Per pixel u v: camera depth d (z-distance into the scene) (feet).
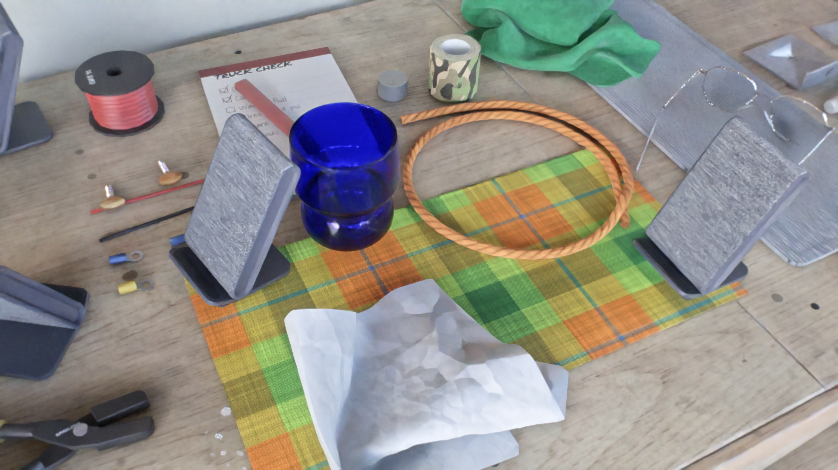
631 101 2.580
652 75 2.690
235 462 1.657
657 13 2.983
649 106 2.564
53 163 2.302
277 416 1.730
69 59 2.713
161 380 1.793
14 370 1.783
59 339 1.846
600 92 2.615
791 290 2.042
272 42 2.789
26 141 2.346
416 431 1.603
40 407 1.735
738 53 2.831
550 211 2.215
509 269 2.056
